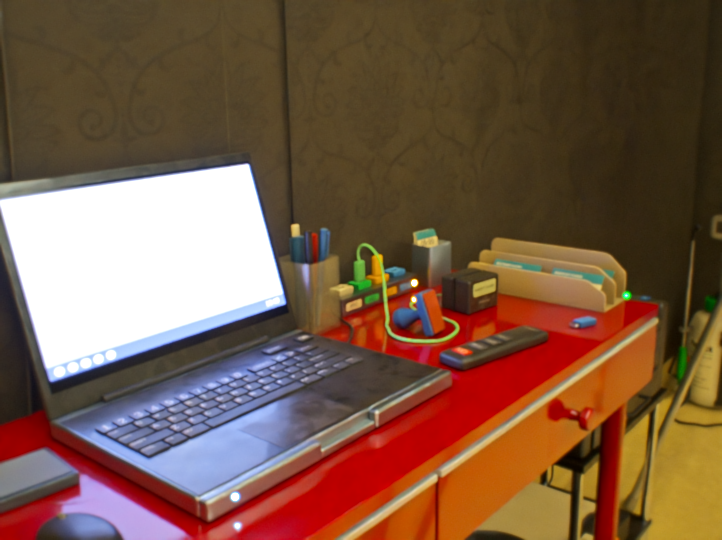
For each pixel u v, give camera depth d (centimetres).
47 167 85.2
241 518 64.3
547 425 93.5
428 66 136.4
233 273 98.0
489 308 118.9
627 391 113.8
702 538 183.8
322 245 106.8
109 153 90.8
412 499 72.4
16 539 61.7
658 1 214.6
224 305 96.2
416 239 131.2
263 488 67.6
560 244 188.1
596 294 115.7
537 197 175.3
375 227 131.6
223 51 101.5
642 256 233.5
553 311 116.8
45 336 79.0
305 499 67.0
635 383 116.1
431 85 137.9
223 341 95.3
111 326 84.6
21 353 86.0
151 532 62.5
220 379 87.0
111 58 89.2
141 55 92.2
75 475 69.6
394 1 126.7
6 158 81.5
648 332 117.2
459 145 147.7
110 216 86.7
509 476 87.6
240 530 62.6
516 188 167.2
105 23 87.9
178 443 72.5
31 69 82.1
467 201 152.8
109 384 83.4
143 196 90.2
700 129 259.5
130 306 86.7
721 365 246.9
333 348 96.8
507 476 87.2
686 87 242.6
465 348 97.7
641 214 227.7
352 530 65.9
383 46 126.2
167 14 94.1
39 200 80.9
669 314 262.3
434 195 143.7
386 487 68.9
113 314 85.0
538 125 170.7
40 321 78.9
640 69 211.4
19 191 79.6
